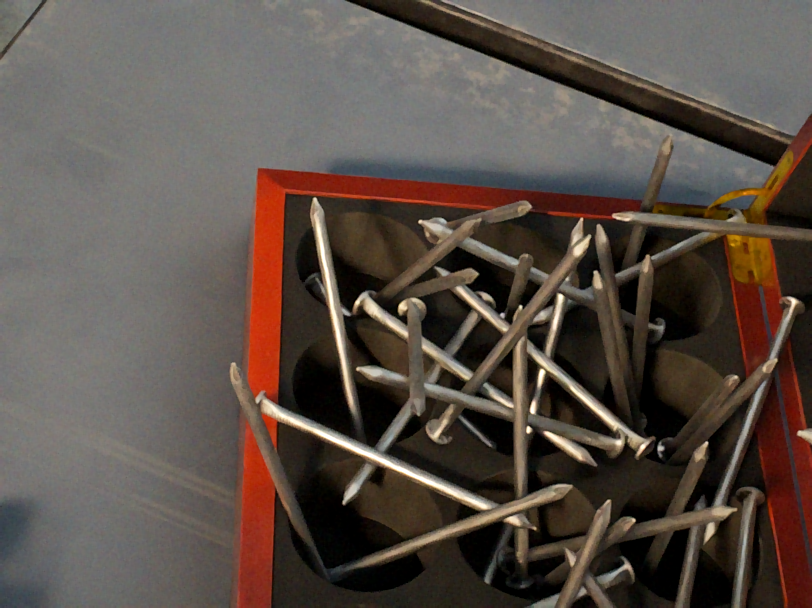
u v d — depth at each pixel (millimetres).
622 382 579
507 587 573
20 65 683
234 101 694
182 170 666
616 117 732
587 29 762
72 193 649
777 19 792
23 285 619
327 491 564
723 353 608
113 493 575
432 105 715
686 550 554
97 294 623
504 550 575
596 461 571
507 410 552
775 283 619
